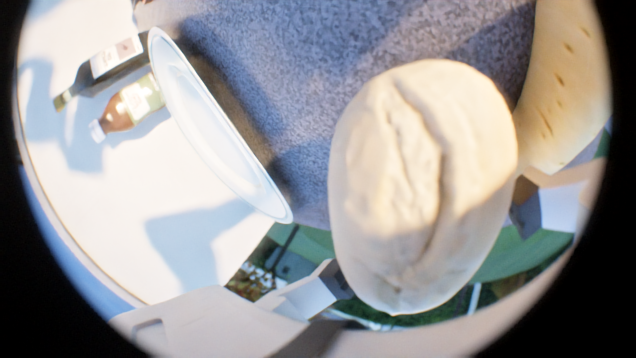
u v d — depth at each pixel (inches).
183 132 11.05
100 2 6.40
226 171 11.23
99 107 7.10
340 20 3.22
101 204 4.88
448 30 2.30
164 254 7.43
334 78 3.98
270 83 5.04
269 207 9.72
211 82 6.78
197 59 6.52
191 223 10.87
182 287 6.55
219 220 12.97
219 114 5.77
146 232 7.26
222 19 4.66
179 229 9.76
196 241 10.36
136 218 7.15
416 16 2.49
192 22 5.48
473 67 2.32
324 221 8.98
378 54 3.22
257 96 5.65
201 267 9.25
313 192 7.37
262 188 9.41
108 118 6.23
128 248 5.02
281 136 6.15
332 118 4.61
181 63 5.66
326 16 3.30
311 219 9.74
